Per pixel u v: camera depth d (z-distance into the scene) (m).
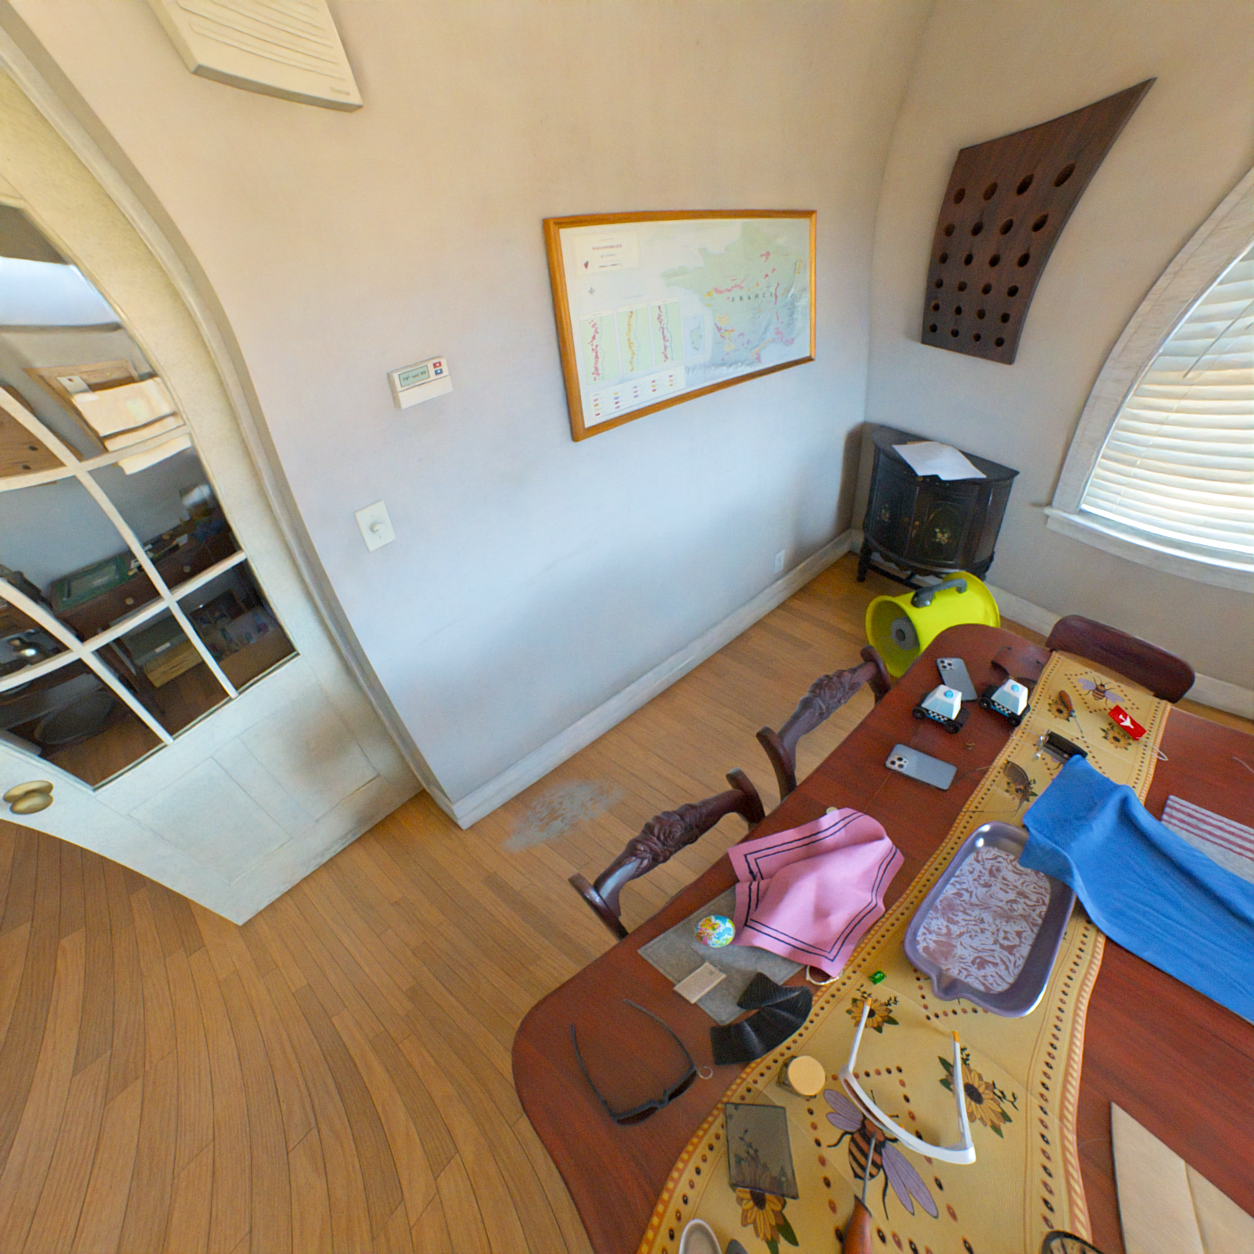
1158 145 1.449
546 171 1.037
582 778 2.117
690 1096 0.717
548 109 0.976
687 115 1.179
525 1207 1.113
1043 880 0.907
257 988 1.483
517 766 2.021
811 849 0.974
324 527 1.173
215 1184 1.207
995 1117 0.681
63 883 1.793
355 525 1.225
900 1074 0.714
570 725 2.141
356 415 1.095
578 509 1.665
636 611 2.081
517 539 1.568
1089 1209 0.644
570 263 1.199
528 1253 1.078
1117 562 2.025
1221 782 1.030
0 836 1.977
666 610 2.203
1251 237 1.434
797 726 1.224
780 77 1.309
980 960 0.816
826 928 0.893
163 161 0.704
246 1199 1.183
